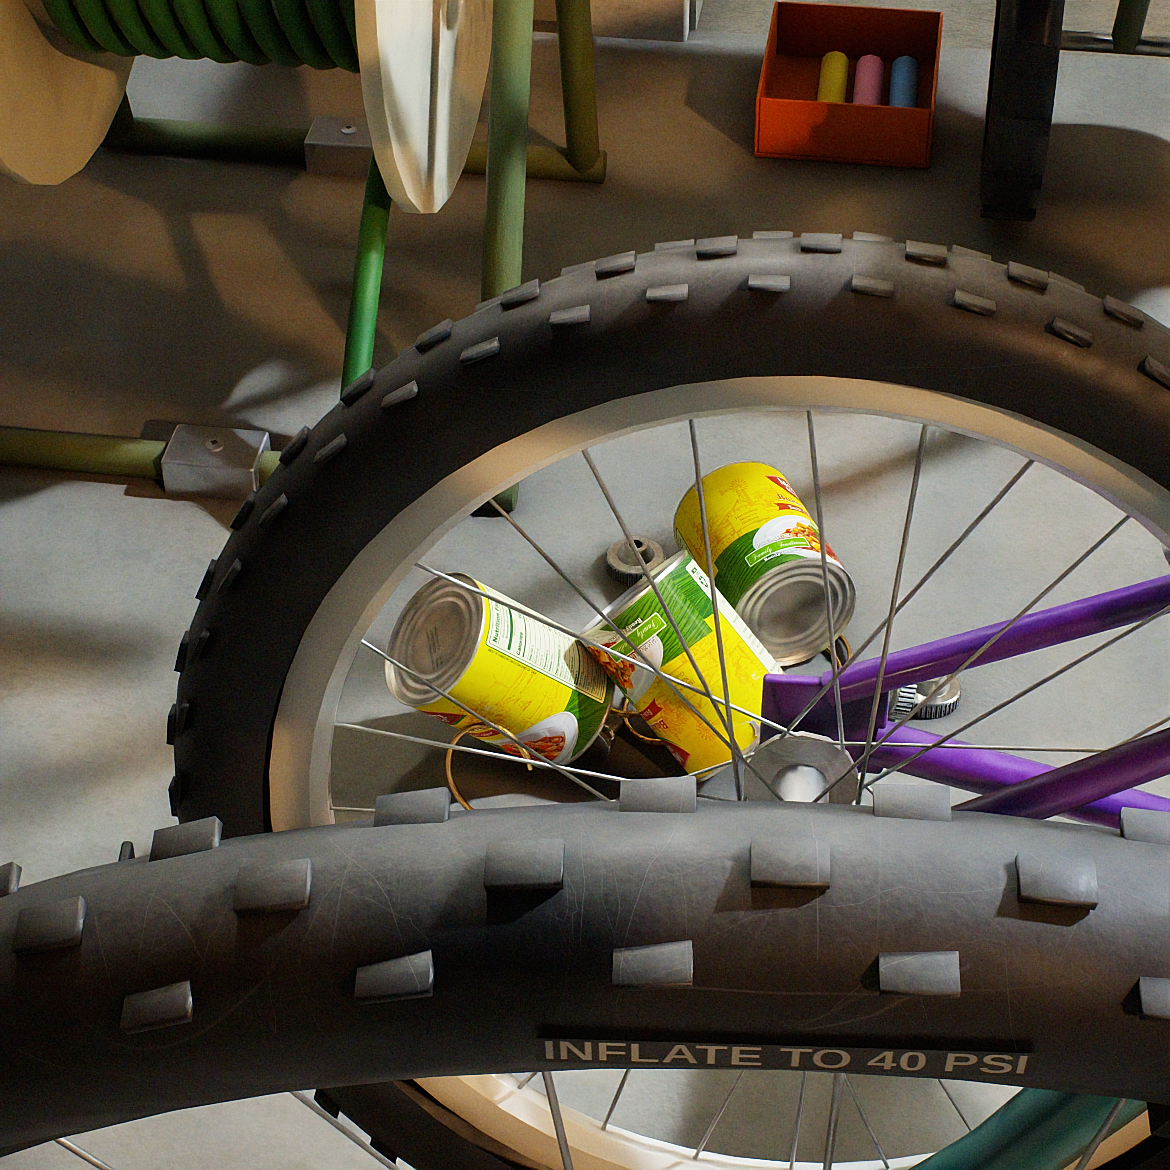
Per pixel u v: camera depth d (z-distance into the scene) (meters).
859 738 1.057
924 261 0.871
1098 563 1.514
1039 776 0.923
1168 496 0.902
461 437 0.901
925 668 1.025
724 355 0.874
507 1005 0.451
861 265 0.868
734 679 1.330
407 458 0.908
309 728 0.994
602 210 1.814
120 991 0.468
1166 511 0.905
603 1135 1.106
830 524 1.544
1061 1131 0.622
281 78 1.961
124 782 1.383
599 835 0.458
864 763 0.961
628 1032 0.452
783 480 1.478
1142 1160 1.112
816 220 1.801
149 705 1.429
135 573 1.516
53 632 1.476
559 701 1.339
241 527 0.953
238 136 1.859
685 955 0.444
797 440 1.608
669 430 1.617
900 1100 1.215
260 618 0.952
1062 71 1.957
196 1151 1.197
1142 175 1.842
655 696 1.336
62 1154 1.196
